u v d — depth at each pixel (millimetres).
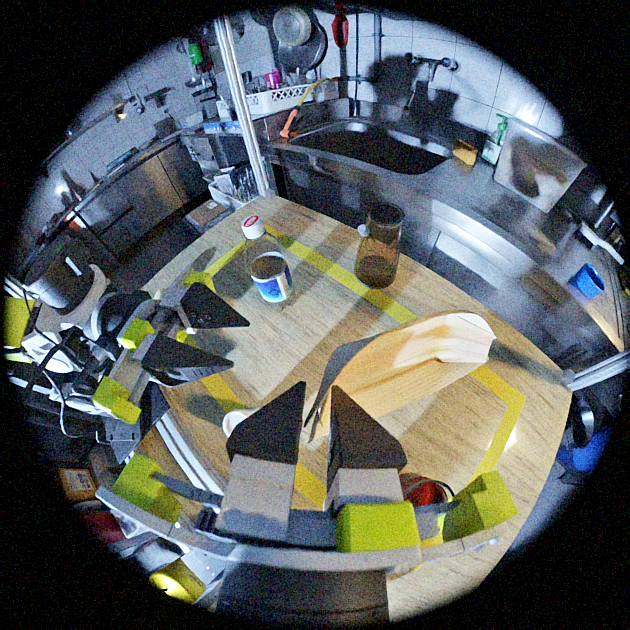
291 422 84
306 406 371
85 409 232
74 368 215
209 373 137
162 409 333
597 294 243
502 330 401
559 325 360
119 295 151
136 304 144
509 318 499
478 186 472
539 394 316
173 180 1654
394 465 65
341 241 563
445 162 550
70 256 92
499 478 55
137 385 122
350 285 490
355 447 72
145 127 1387
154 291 544
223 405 379
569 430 491
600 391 279
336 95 779
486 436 303
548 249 342
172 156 1478
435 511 61
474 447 297
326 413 128
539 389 321
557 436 258
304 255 547
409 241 604
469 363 164
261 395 386
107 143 1175
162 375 136
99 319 132
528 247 346
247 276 530
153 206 1663
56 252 85
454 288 466
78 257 101
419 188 449
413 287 475
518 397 324
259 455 65
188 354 130
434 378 170
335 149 919
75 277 105
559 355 404
